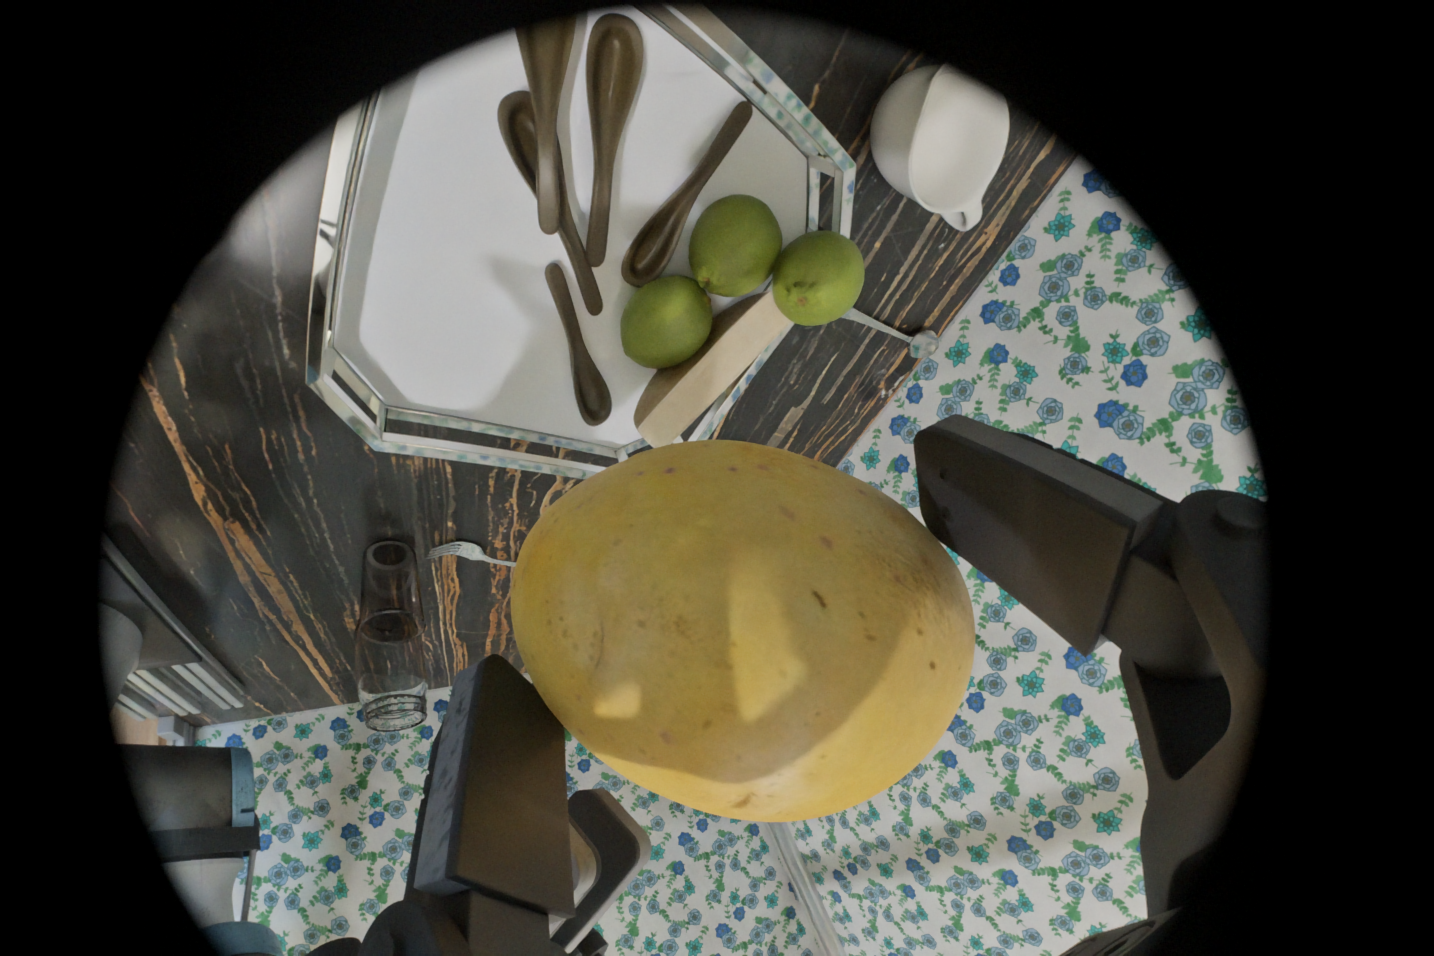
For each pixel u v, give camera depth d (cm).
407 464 32.1
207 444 21.9
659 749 5.4
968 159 21.7
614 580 5.2
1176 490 26.2
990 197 28.1
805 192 24.2
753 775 5.2
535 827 5.4
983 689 44.1
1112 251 25.8
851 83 18.7
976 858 44.8
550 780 6.4
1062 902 35.4
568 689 5.8
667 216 22.8
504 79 13.9
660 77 16.0
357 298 19.8
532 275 23.5
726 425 43.8
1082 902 33.5
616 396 34.4
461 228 19.4
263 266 16.2
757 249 22.0
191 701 38.2
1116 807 31.6
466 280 22.0
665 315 24.4
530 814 5.5
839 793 5.8
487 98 14.4
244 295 16.7
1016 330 35.4
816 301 22.7
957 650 5.8
